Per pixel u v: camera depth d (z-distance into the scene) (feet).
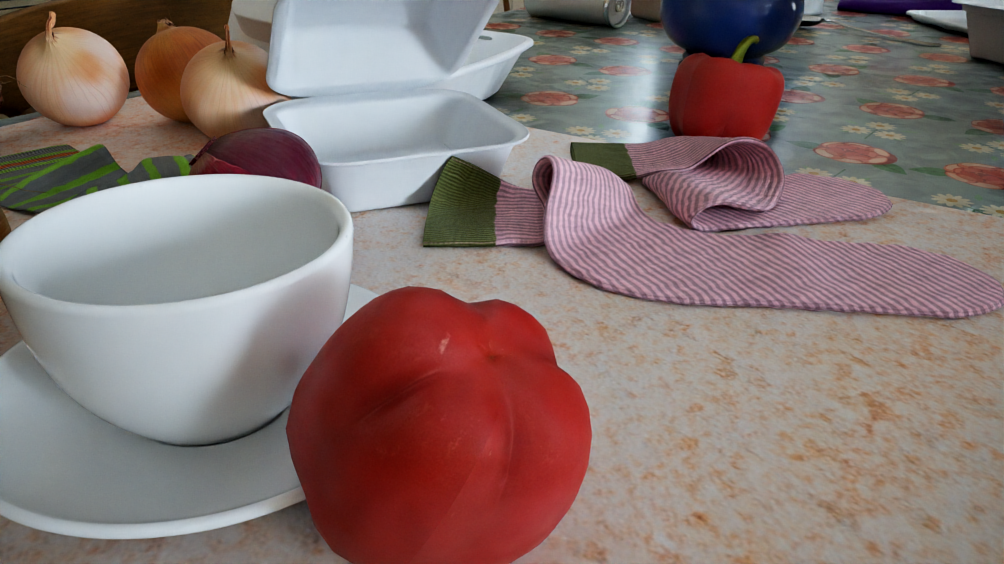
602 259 1.350
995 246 1.462
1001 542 0.798
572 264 1.330
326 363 0.661
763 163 1.698
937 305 1.222
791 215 1.547
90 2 2.522
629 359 1.091
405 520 0.604
